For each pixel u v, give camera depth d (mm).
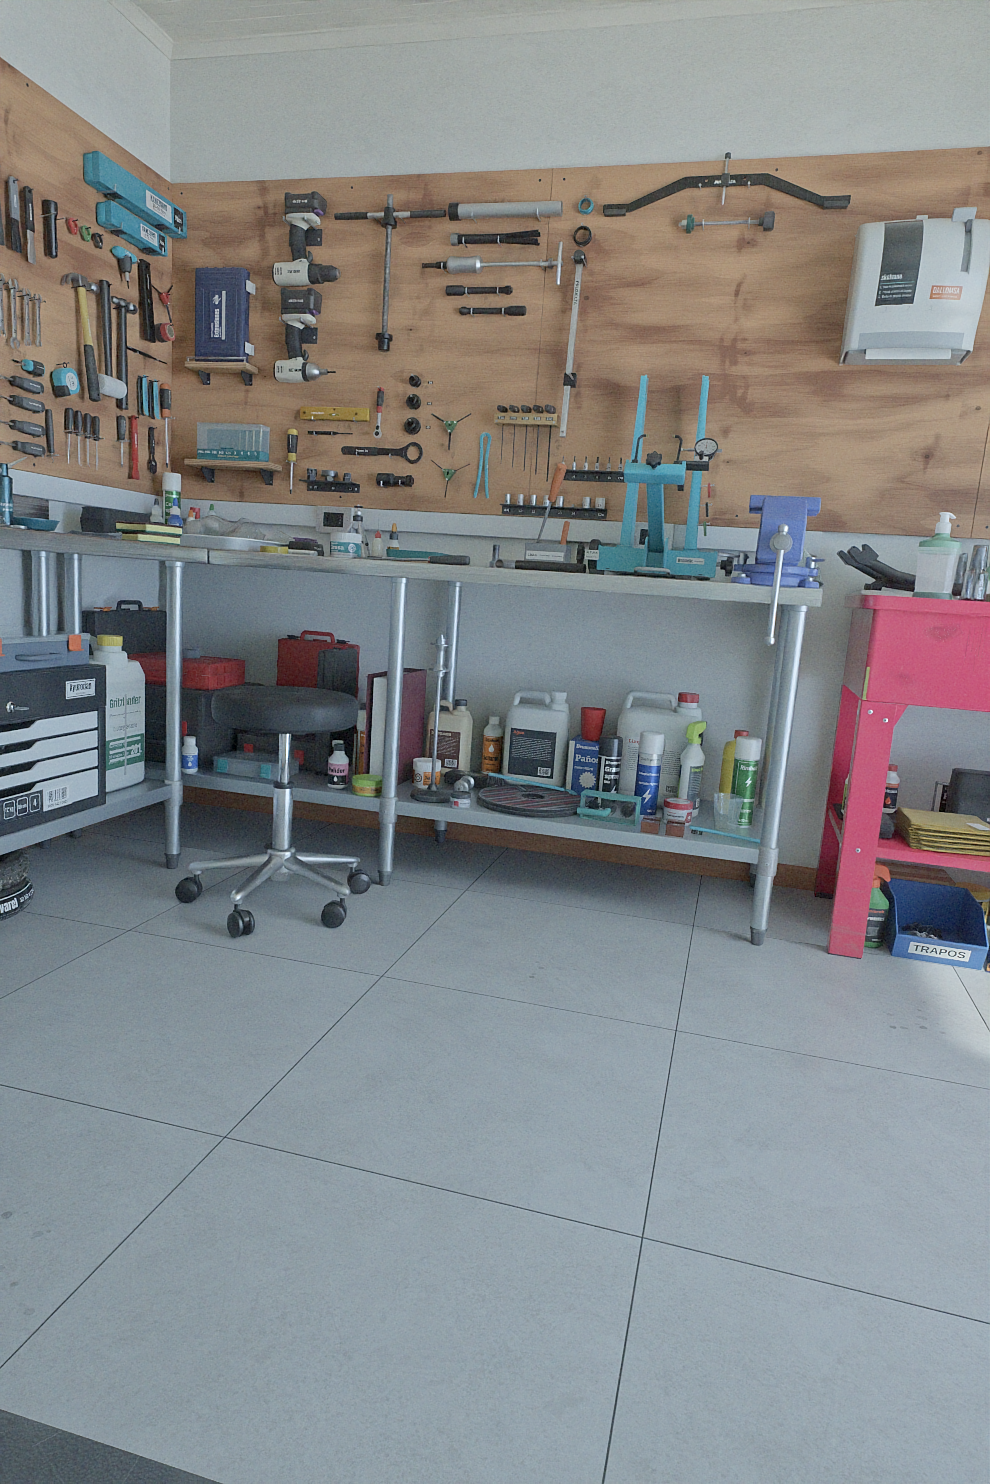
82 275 2557
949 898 2435
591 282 2640
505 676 2896
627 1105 1518
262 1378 963
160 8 2678
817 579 2313
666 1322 1073
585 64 2578
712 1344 1047
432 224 2732
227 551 2445
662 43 2521
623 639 2783
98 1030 1641
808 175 2461
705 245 2550
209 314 2895
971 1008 1995
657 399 2640
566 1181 1313
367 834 3002
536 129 2636
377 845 2887
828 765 2684
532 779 2729
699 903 2552
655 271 2592
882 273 2247
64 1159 1287
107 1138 1339
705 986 2007
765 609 2666
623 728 2585
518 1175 1319
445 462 2826
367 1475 868
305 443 2934
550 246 2655
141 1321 1024
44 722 2005
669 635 2747
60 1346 986
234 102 2850
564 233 2640
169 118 2907
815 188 2461
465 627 2906
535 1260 1156
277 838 2259
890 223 2279
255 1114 1421
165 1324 1022
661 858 2841
